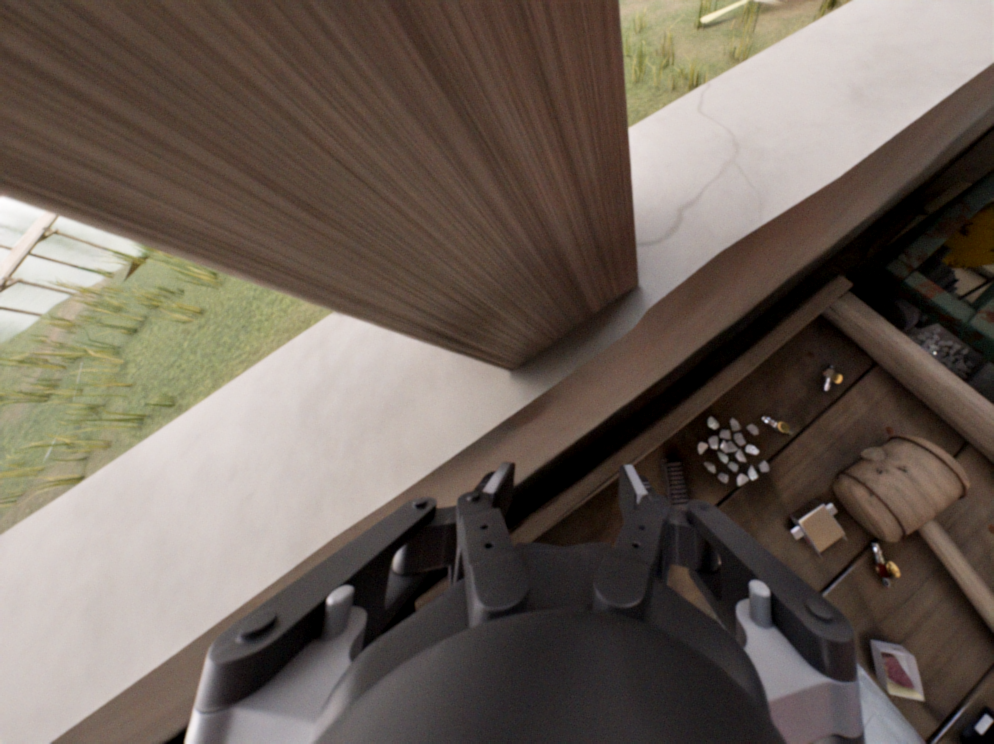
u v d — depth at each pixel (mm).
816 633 52
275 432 145
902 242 866
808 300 460
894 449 372
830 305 494
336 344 166
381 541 73
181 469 146
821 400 465
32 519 152
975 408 366
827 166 160
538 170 62
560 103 53
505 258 77
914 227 814
